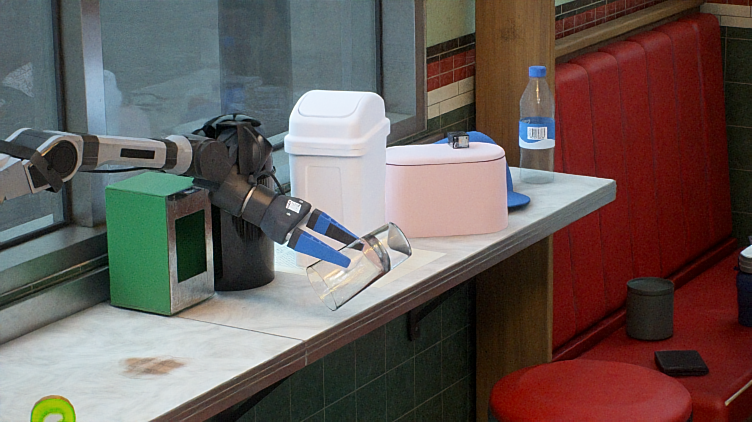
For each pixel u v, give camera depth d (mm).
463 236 3202
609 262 4151
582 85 4015
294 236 2725
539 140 3504
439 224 3201
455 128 3801
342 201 2993
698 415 3757
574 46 4080
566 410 3153
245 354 2648
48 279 2798
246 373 2582
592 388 3236
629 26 4313
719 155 4666
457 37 3766
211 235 2860
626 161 4225
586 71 4059
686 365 3863
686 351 3944
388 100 3699
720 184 4676
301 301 2874
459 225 3206
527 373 3316
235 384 2563
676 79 4443
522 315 3883
